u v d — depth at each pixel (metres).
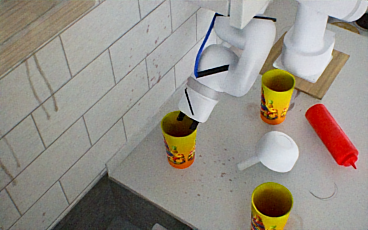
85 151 0.970
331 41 1.263
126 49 0.941
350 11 0.998
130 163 1.112
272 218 0.866
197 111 0.972
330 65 1.309
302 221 0.999
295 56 1.240
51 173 0.901
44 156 0.860
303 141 1.143
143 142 1.153
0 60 0.259
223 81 0.938
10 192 0.819
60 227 1.003
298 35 1.219
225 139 1.153
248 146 1.137
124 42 0.925
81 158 0.968
